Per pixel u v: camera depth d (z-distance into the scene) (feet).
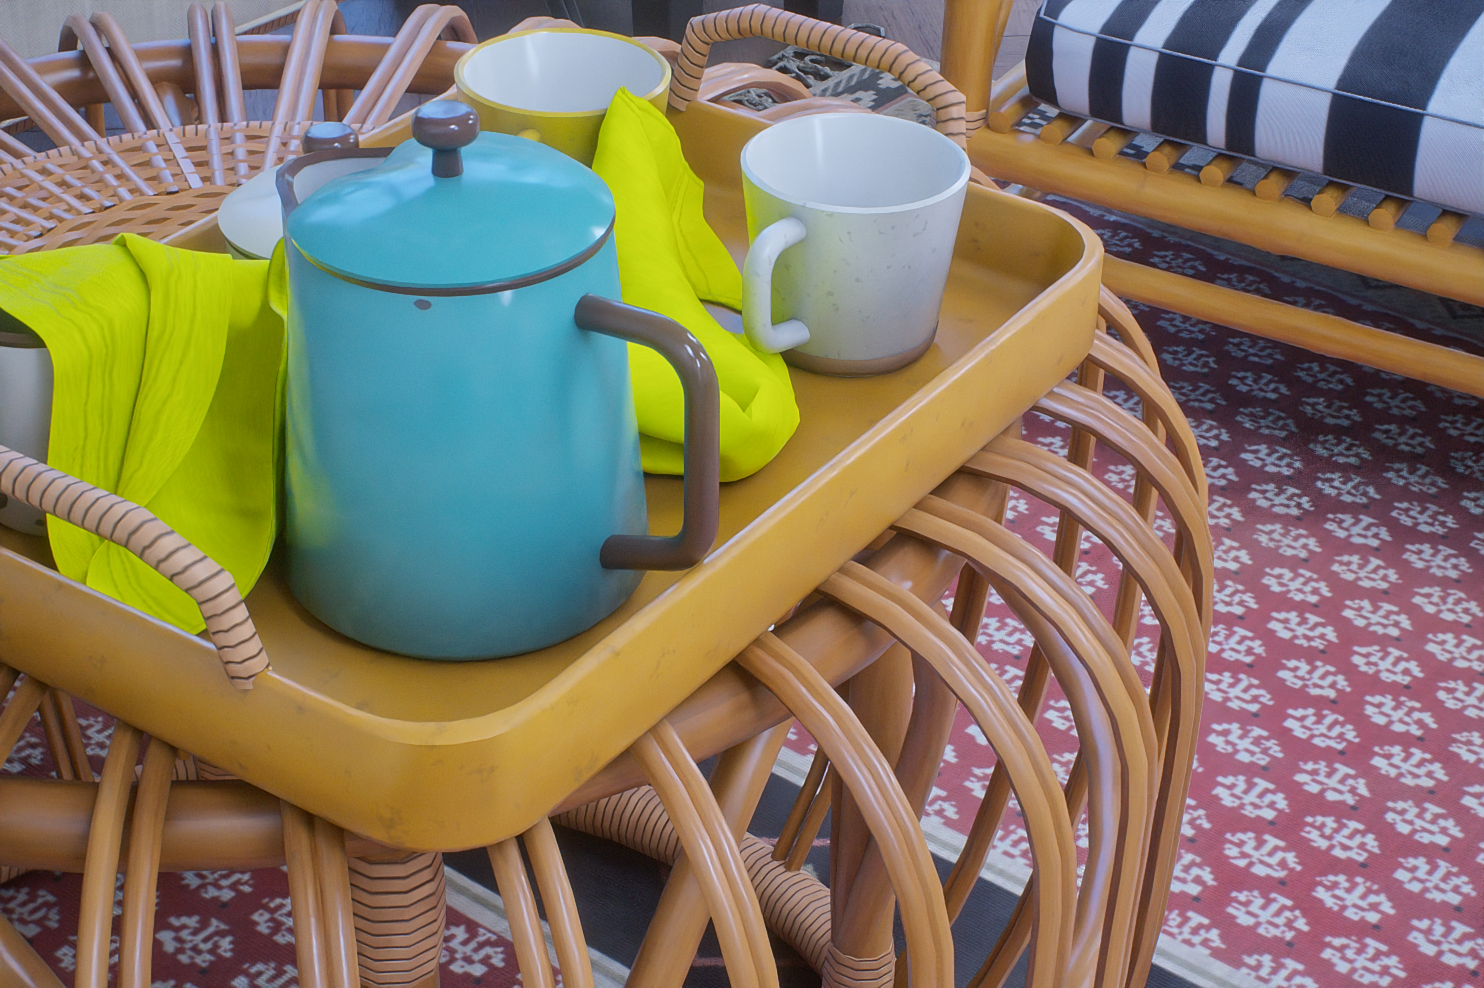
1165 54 5.507
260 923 4.541
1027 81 5.714
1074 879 2.830
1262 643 5.292
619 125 3.104
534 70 3.364
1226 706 5.118
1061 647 3.821
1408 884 4.701
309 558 2.636
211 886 4.616
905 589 2.882
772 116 3.773
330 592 2.625
